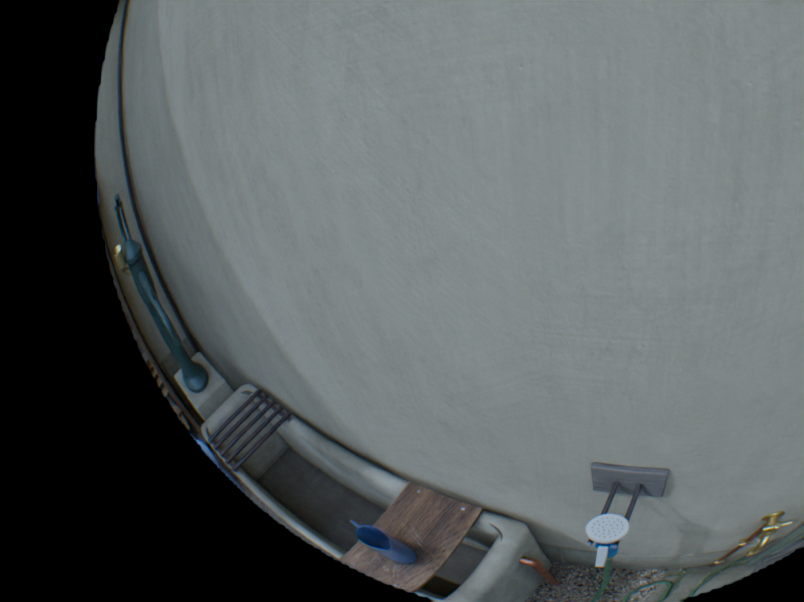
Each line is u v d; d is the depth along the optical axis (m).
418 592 0.333
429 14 0.407
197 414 1.148
